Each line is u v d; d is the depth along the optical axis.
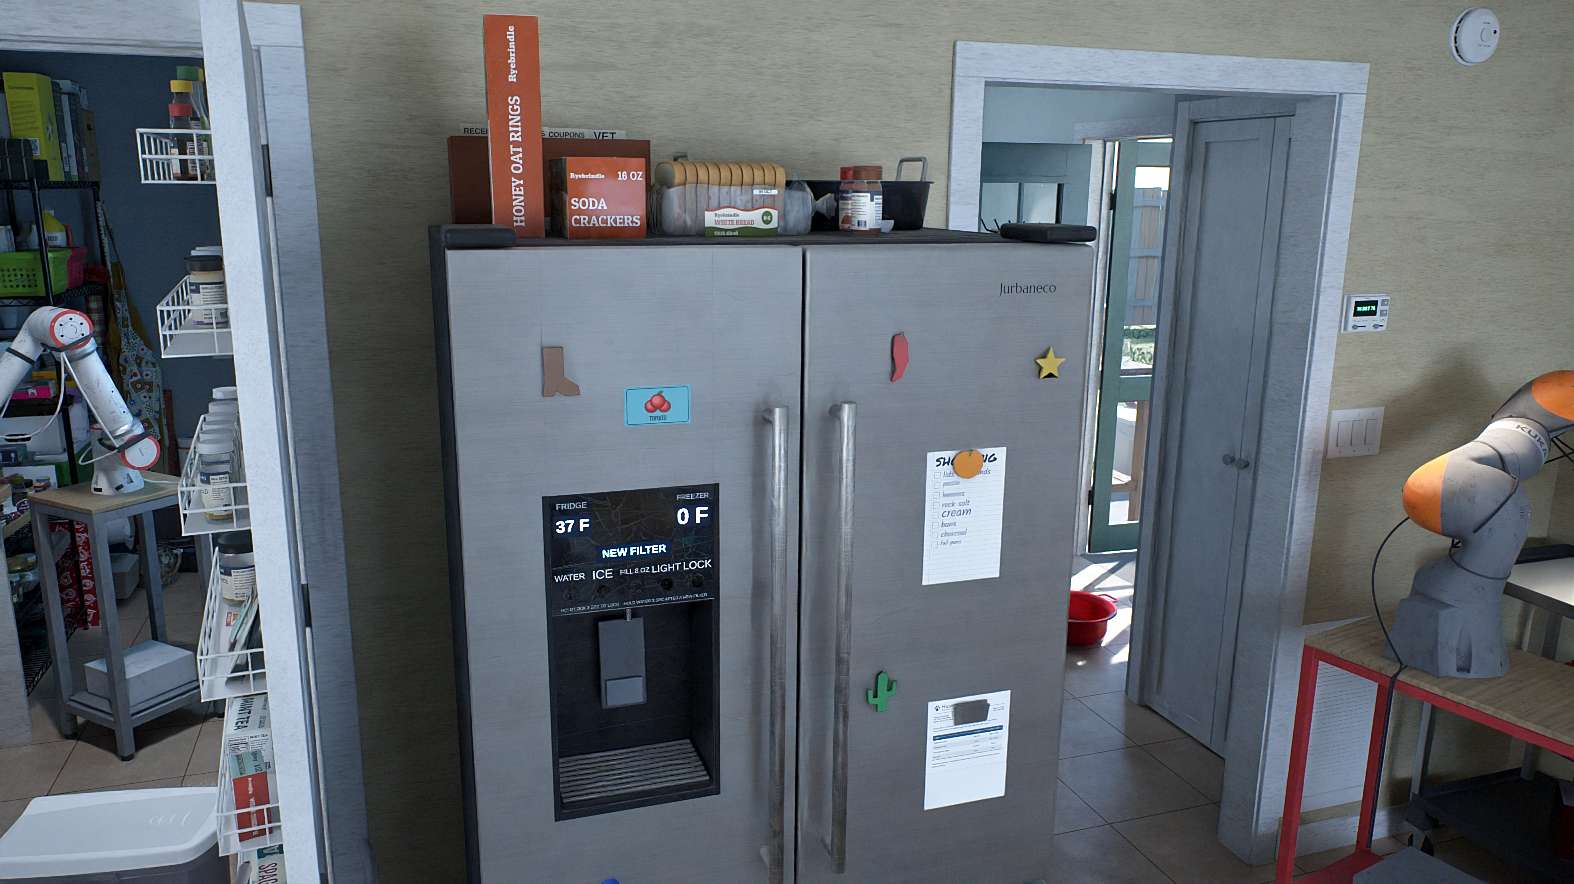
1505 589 2.799
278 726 1.264
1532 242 2.946
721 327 1.459
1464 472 2.398
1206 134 3.546
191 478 1.577
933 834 1.746
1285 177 3.247
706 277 1.438
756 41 2.184
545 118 2.089
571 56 2.080
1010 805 1.782
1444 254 2.859
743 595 1.552
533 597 1.456
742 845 1.638
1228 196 3.481
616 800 1.557
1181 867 3.089
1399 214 2.784
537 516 1.434
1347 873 2.818
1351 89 2.639
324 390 2.053
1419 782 3.084
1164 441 3.833
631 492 1.465
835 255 1.488
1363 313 2.782
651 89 2.139
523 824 1.520
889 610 1.633
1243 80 2.539
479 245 1.345
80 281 4.869
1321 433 2.836
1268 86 2.564
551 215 1.755
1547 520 3.193
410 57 1.994
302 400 2.045
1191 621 3.776
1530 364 3.039
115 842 2.139
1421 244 2.827
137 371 5.329
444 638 2.240
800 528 1.568
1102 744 3.766
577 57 2.084
